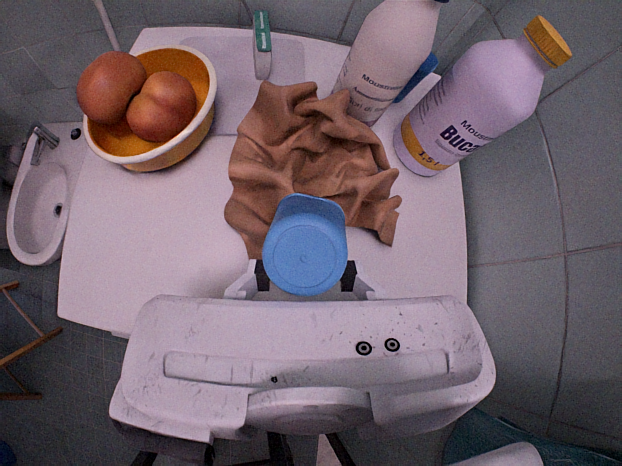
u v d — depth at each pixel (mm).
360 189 289
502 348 282
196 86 330
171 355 114
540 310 236
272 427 110
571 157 207
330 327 132
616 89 130
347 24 419
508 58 174
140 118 243
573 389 157
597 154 170
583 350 162
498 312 306
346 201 309
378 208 312
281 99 282
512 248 299
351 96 291
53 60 408
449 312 137
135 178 301
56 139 655
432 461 335
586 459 71
